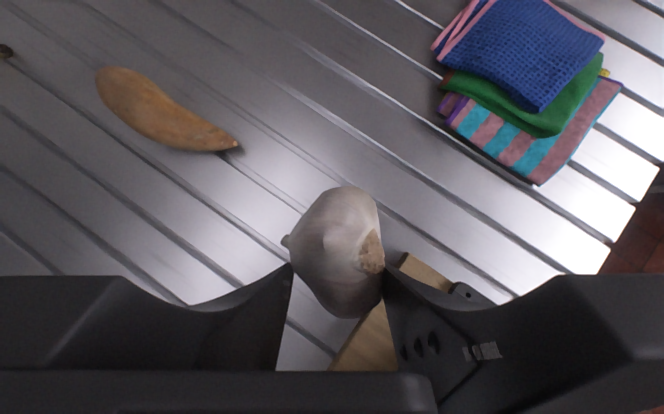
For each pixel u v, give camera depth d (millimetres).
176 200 311
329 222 111
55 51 333
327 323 294
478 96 291
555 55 282
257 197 309
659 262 1076
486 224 302
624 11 321
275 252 313
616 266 1078
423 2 328
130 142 332
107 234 309
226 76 324
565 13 322
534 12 303
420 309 82
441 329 67
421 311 81
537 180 290
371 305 123
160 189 313
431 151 310
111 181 315
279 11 331
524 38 285
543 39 285
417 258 282
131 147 331
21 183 324
